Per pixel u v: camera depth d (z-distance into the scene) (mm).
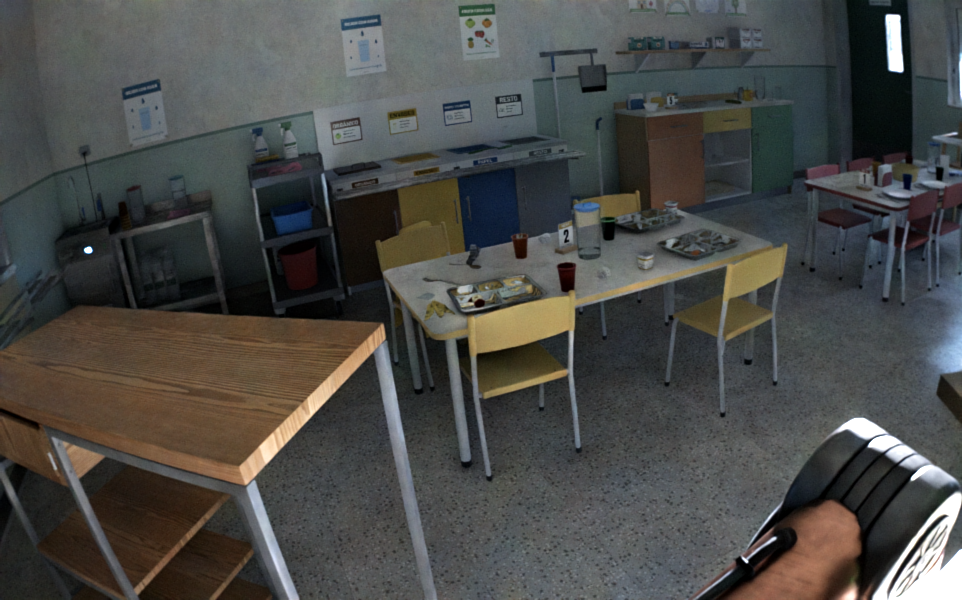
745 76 5719
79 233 3698
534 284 2434
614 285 2418
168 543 1389
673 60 5374
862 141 6106
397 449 1360
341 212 4176
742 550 1788
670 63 5371
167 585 1518
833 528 275
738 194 5457
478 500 2236
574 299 2242
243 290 4565
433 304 2380
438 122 4737
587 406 2753
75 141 3804
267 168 3834
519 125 4976
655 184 5063
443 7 4540
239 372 1125
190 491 1603
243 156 4320
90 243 3656
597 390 2869
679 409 2626
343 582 1877
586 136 5263
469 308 2360
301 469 2499
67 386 1112
